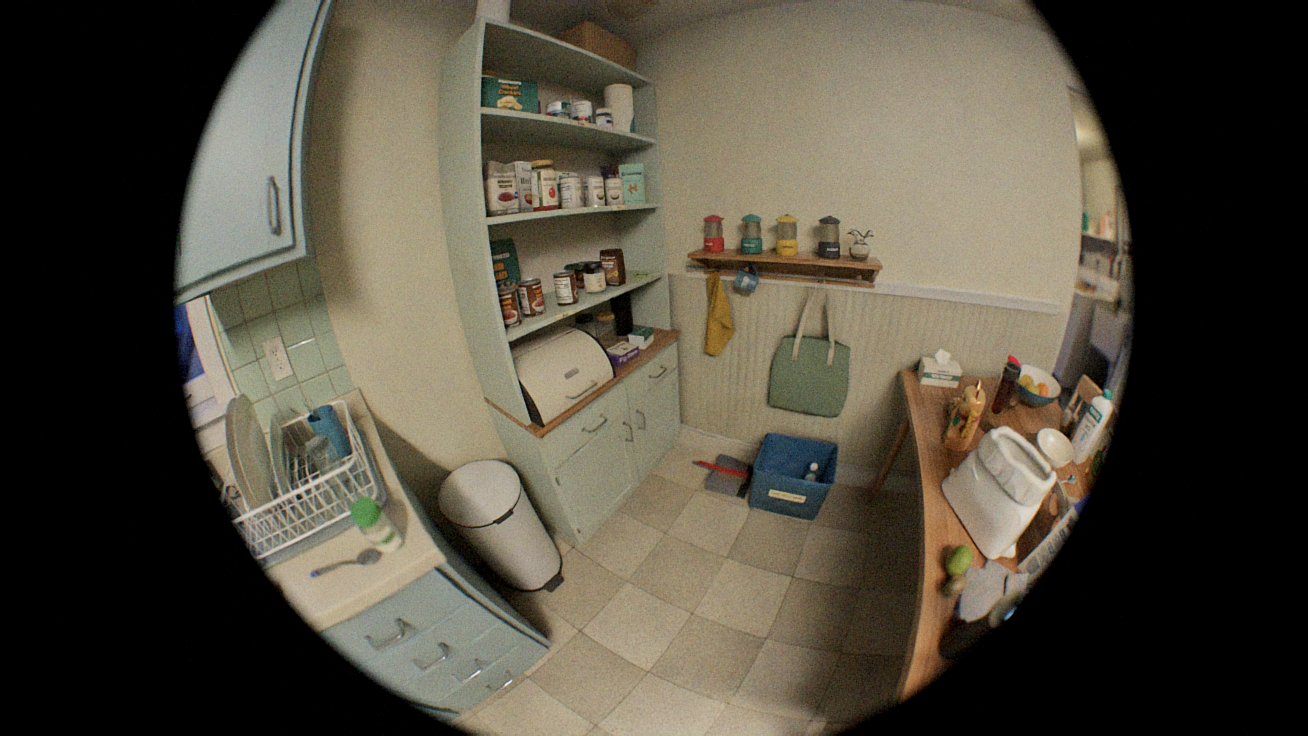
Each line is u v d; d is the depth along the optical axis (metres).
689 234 1.383
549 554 0.876
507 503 0.738
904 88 0.708
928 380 0.821
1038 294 0.551
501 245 0.919
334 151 0.475
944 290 0.818
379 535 0.246
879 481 0.997
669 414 1.549
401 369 0.738
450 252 0.831
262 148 0.184
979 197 0.660
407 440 0.734
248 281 0.296
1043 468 0.179
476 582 0.466
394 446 0.689
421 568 0.264
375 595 0.172
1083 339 0.750
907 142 0.777
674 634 0.640
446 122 0.692
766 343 1.316
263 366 0.333
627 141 1.207
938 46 0.546
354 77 0.447
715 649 0.557
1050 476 0.145
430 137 0.732
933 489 0.433
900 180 0.838
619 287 1.208
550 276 1.221
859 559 0.781
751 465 1.494
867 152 0.879
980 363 0.766
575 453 0.974
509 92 0.703
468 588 0.358
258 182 0.196
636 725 0.251
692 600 0.785
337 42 0.341
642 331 1.377
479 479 0.796
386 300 0.693
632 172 1.247
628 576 0.913
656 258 1.456
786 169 1.072
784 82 0.957
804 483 1.035
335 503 0.284
